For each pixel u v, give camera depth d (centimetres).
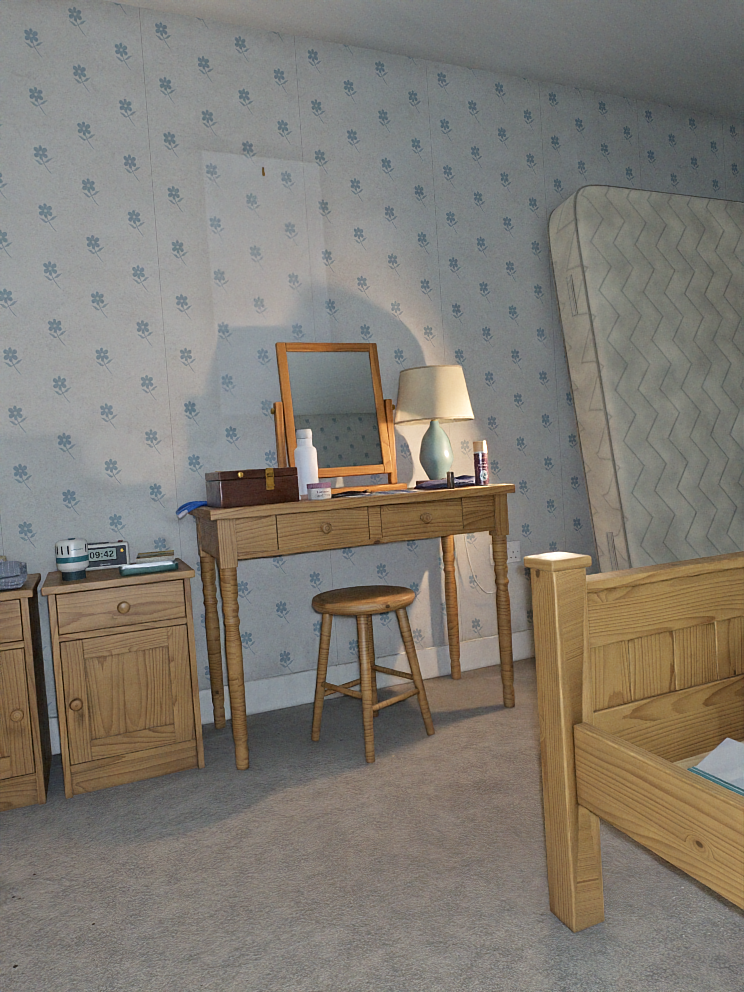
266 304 241.7
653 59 275.0
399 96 260.7
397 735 212.9
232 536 192.8
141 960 120.2
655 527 257.6
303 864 146.4
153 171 226.6
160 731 193.8
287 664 245.8
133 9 223.7
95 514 220.7
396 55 260.1
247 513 192.3
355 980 112.2
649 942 116.2
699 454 270.5
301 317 246.6
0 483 210.2
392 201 260.0
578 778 118.4
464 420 258.4
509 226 280.2
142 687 192.6
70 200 217.0
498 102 277.7
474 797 170.5
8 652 178.9
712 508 269.2
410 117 262.6
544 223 286.9
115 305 222.5
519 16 242.5
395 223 260.6
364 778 185.0
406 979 111.6
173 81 228.8
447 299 269.5
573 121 292.2
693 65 281.3
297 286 246.0
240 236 237.9
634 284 270.5
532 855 144.0
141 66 224.8
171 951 122.0
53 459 215.8
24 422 212.6
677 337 274.9
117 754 189.5
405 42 253.2
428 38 251.7
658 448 263.4
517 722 216.8
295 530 200.5
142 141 225.2
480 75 274.4
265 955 119.4
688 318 278.7
